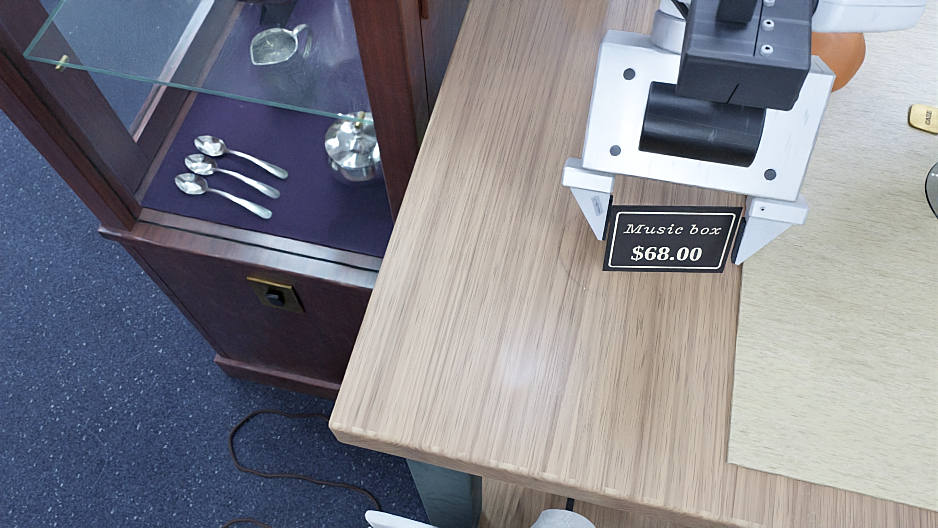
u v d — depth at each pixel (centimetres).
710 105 36.8
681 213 43.0
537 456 41.0
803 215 40.5
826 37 47.8
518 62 54.2
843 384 42.4
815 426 41.3
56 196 156.2
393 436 41.6
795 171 38.3
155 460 130.5
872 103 51.8
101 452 131.2
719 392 42.6
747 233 42.0
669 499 39.9
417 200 48.8
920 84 52.5
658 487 40.2
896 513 39.4
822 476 40.0
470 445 41.3
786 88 25.9
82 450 131.4
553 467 40.7
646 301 45.3
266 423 133.4
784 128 37.5
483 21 56.1
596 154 40.4
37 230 152.4
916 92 52.2
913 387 42.3
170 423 133.5
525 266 46.5
